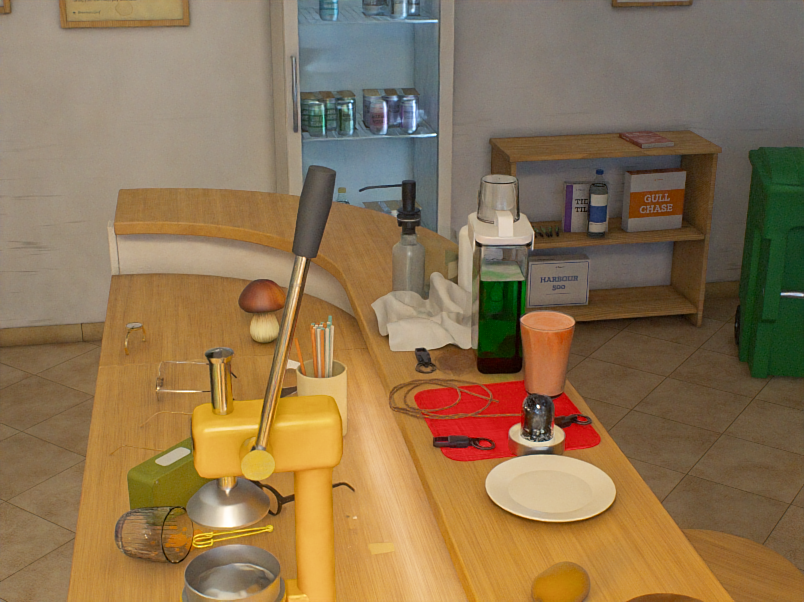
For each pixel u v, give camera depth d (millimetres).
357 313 2165
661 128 4822
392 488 1846
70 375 4385
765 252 4212
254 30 4389
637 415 4077
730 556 1954
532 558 1398
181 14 4311
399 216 2131
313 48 4413
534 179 4801
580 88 4699
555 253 4935
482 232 1806
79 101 4366
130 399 2144
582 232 4723
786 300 4278
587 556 1402
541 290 4797
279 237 2566
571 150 4505
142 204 2798
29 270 4558
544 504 1498
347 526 1742
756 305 4353
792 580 1886
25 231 4501
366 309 2158
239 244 2723
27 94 4323
